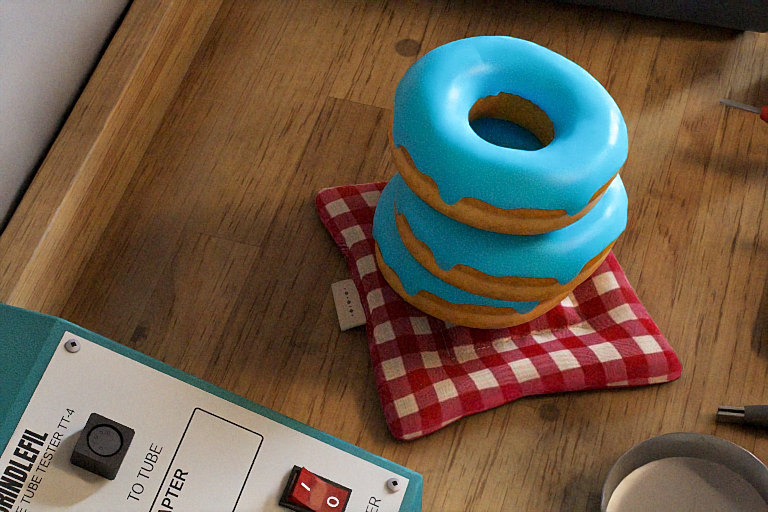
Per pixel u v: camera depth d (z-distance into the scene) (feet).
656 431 2.548
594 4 3.056
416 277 2.553
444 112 2.380
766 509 2.455
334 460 2.272
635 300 2.653
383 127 2.918
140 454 2.197
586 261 2.445
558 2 3.105
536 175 2.338
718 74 2.996
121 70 2.744
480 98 2.464
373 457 2.293
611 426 2.553
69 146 2.644
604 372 2.571
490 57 2.462
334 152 2.883
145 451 2.201
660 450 2.490
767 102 2.956
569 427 2.552
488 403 2.549
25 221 2.553
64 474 2.153
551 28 3.065
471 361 2.594
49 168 2.617
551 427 2.552
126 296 2.698
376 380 2.573
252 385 2.596
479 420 2.559
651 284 2.715
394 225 2.589
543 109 2.469
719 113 2.940
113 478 2.164
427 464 2.512
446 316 2.574
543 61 2.477
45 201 2.577
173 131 2.911
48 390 2.208
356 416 2.563
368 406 2.574
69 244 2.637
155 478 2.186
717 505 2.464
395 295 2.651
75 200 2.620
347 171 2.857
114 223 2.788
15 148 2.557
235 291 2.704
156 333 2.654
